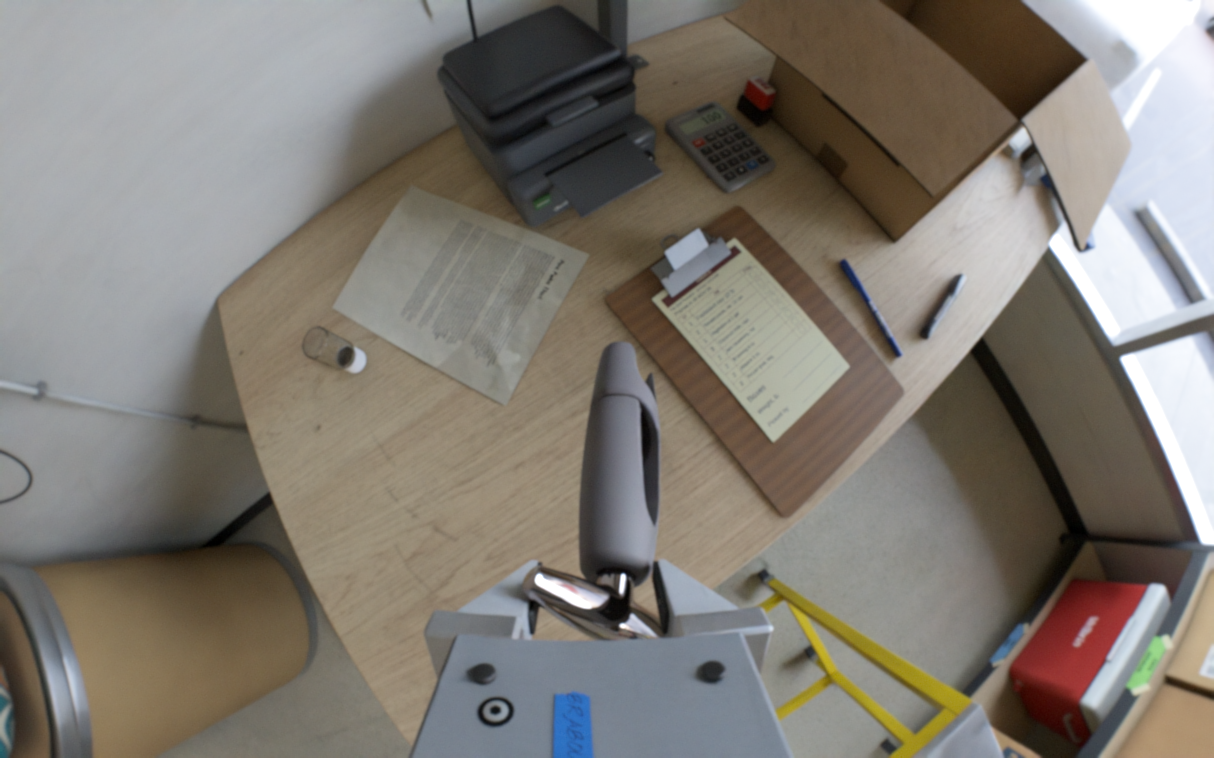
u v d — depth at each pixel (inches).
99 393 17.39
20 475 14.76
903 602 44.27
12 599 13.64
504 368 18.61
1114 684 21.82
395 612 15.97
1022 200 20.88
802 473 17.04
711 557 16.42
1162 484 27.37
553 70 15.10
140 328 17.34
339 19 13.29
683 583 5.50
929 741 12.72
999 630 41.62
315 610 45.76
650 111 22.36
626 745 2.57
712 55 23.78
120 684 17.11
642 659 3.53
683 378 18.22
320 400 18.51
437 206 21.00
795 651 43.65
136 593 23.46
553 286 19.53
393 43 16.02
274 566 44.04
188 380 23.38
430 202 21.08
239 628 32.44
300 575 46.97
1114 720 18.37
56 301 11.81
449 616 4.35
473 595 16.20
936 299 19.05
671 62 23.58
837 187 20.84
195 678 24.40
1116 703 19.42
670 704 2.97
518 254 20.02
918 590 44.52
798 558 46.75
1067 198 10.32
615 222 20.39
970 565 44.73
